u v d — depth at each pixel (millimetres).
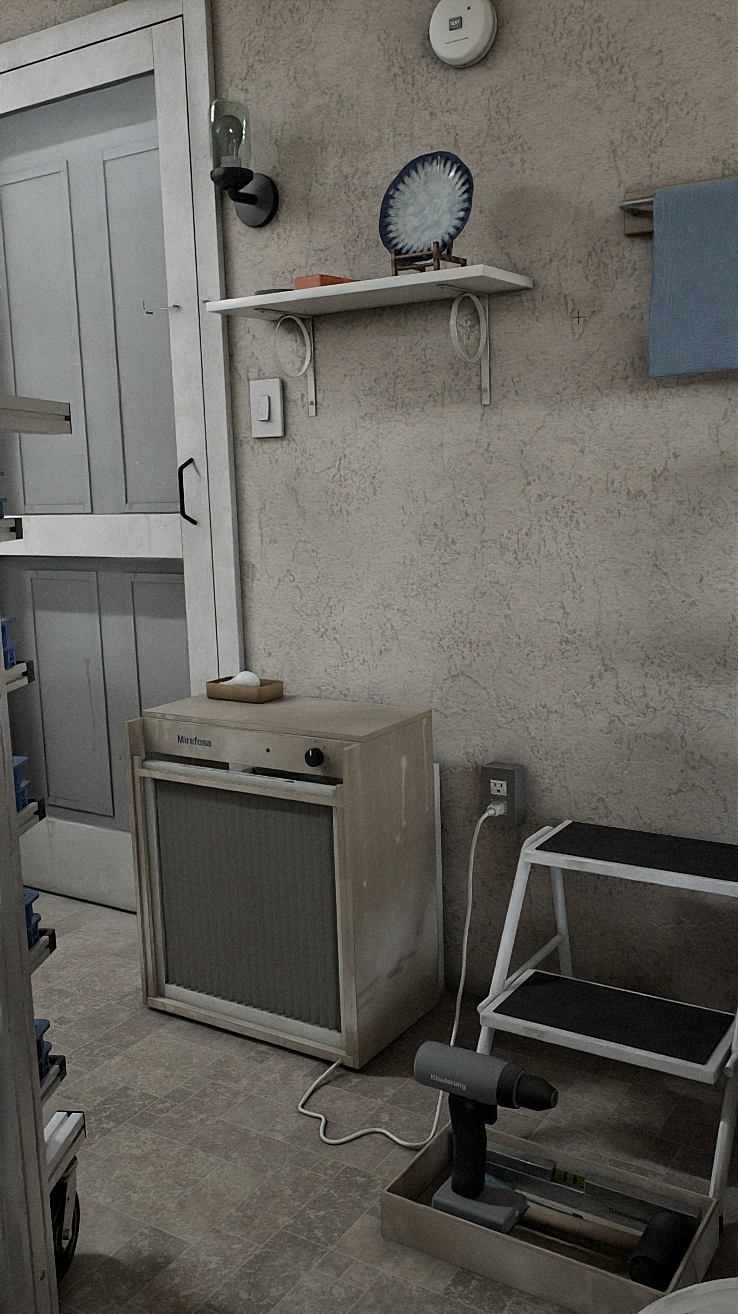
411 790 2151
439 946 2321
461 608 2225
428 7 2074
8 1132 1301
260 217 2316
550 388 2058
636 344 1963
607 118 1931
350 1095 1983
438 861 2297
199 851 2209
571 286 2009
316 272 2287
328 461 2340
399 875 2130
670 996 2112
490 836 2268
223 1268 1561
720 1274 1518
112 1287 1531
